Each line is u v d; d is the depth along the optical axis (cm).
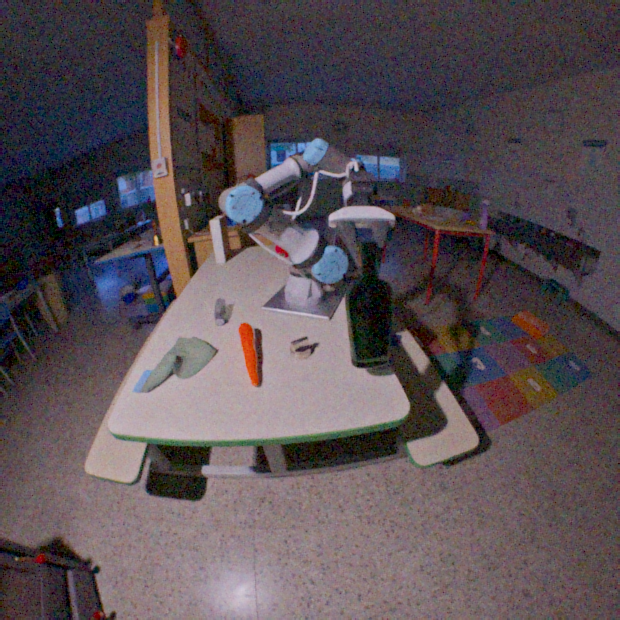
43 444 82.8
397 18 115.2
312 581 53.5
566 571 31.7
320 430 40.3
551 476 66.0
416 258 320.6
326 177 546.4
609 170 111.7
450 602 38.7
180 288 150.7
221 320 68.5
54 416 102.3
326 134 482.3
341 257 58.2
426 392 79.0
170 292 216.8
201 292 89.8
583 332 154.6
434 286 243.2
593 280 166.2
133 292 244.6
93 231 494.5
